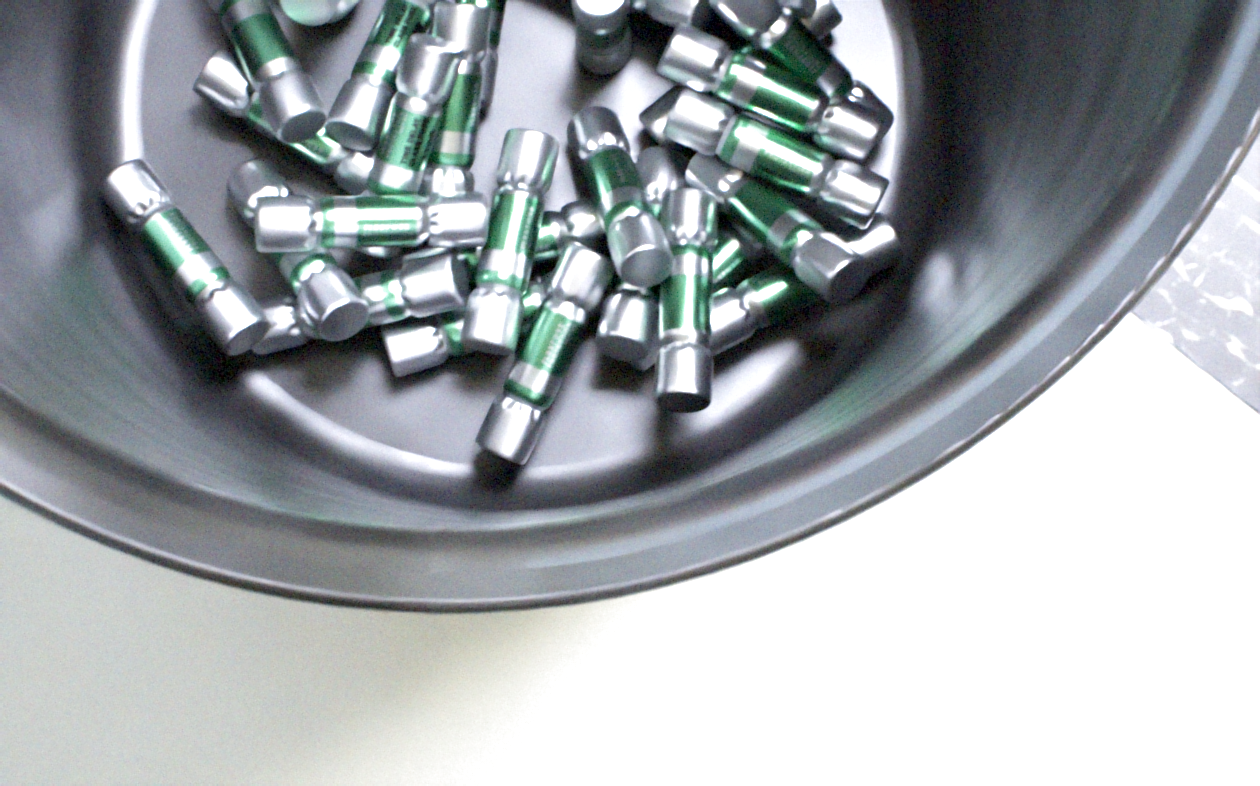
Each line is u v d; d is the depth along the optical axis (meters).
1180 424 0.905
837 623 0.897
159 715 0.894
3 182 0.815
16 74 0.849
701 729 0.892
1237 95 0.647
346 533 0.642
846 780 0.890
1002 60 0.846
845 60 0.911
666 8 0.881
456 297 0.875
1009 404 0.635
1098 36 0.755
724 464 0.816
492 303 0.874
